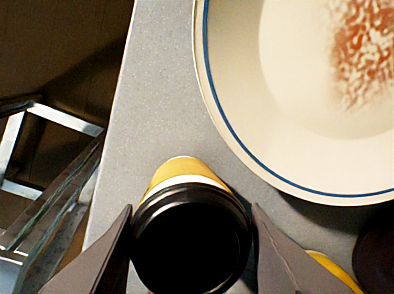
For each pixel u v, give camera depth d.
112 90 1.117
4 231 0.390
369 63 0.251
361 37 0.245
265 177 0.247
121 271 0.159
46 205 0.487
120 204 0.264
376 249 0.295
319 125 0.260
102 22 1.057
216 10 0.216
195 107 0.251
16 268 0.351
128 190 0.262
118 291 0.154
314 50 0.244
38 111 0.974
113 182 0.259
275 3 0.232
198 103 0.250
